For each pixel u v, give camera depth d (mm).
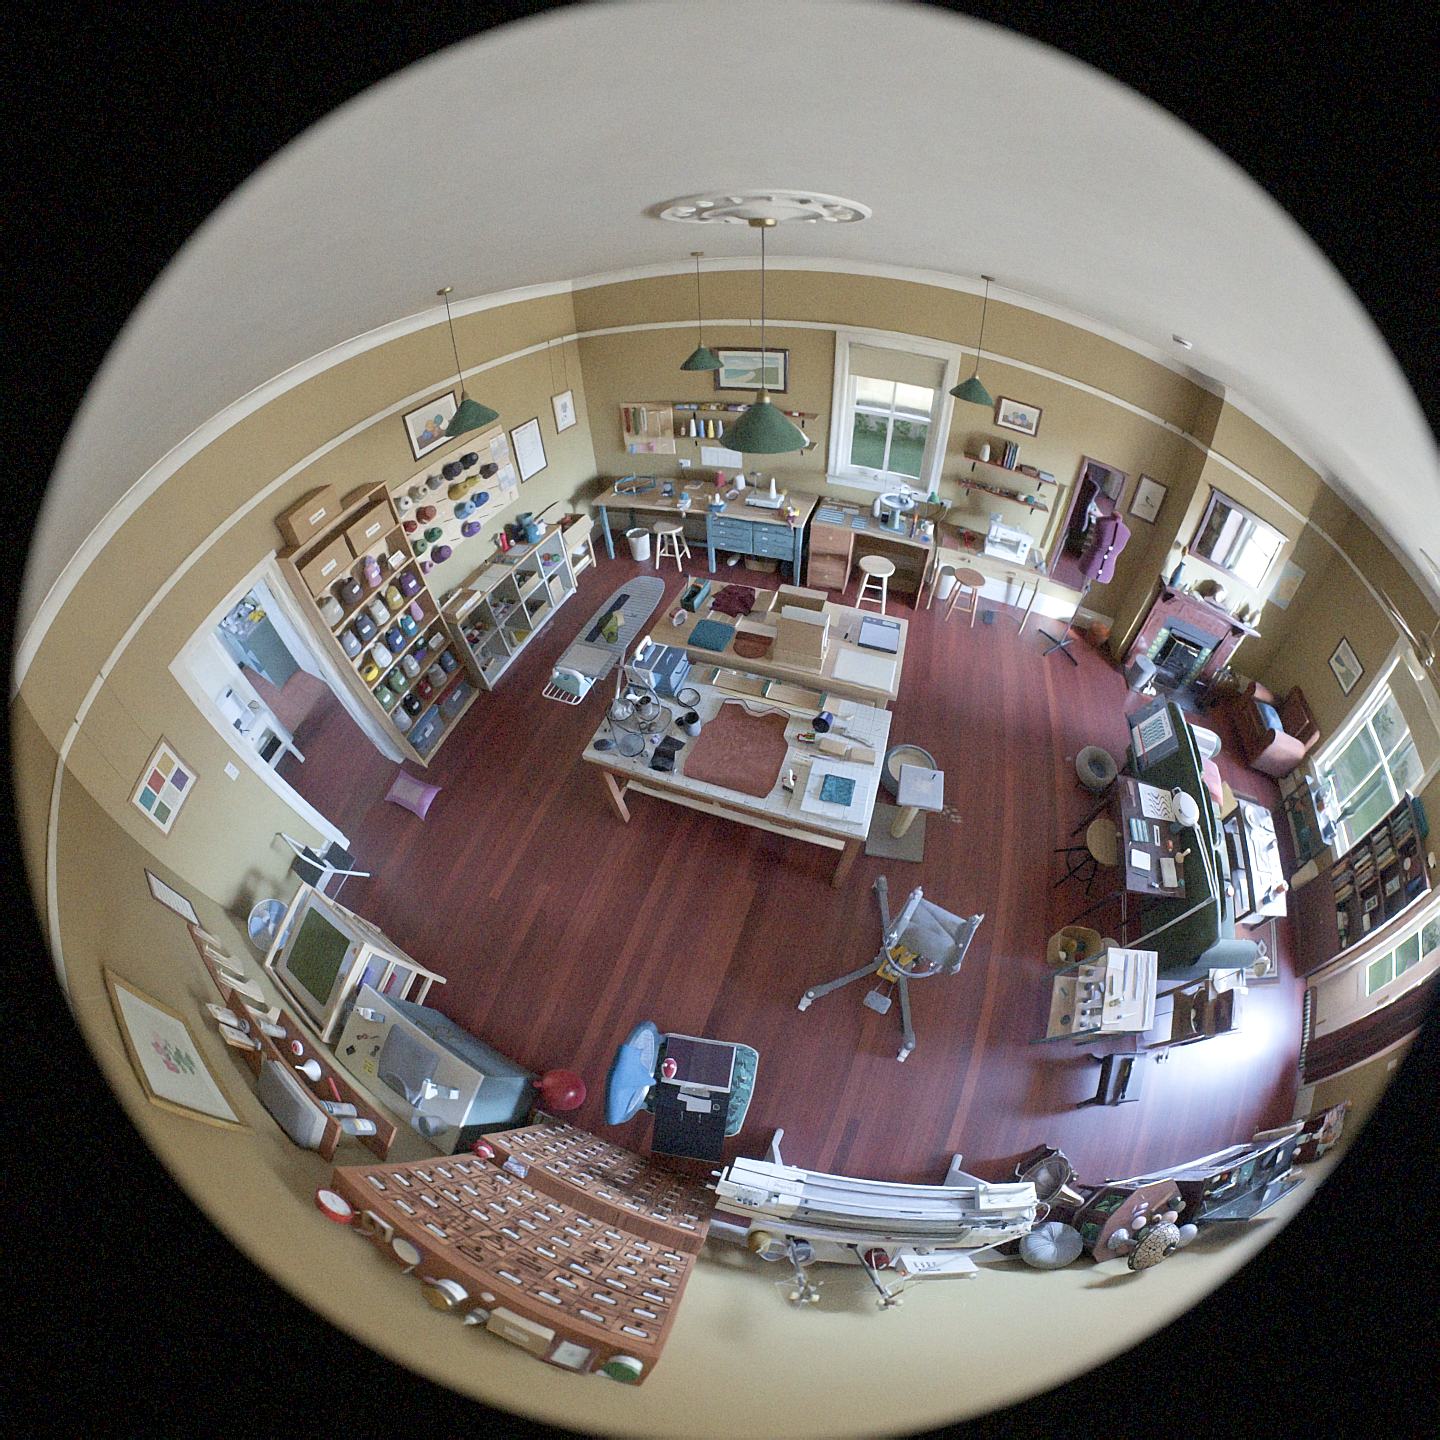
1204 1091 1432
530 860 2919
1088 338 2333
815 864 2929
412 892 2693
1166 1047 1793
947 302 2639
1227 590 2943
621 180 537
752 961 2543
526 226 756
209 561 1323
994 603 4639
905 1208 1091
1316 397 377
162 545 927
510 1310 295
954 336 2863
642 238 1426
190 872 1344
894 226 1047
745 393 3893
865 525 4110
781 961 2541
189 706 1373
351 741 3532
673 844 3023
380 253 461
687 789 2380
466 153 199
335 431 1898
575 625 4413
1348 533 1644
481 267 1183
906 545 4627
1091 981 1879
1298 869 2300
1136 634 3805
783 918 2709
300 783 3202
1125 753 3383
